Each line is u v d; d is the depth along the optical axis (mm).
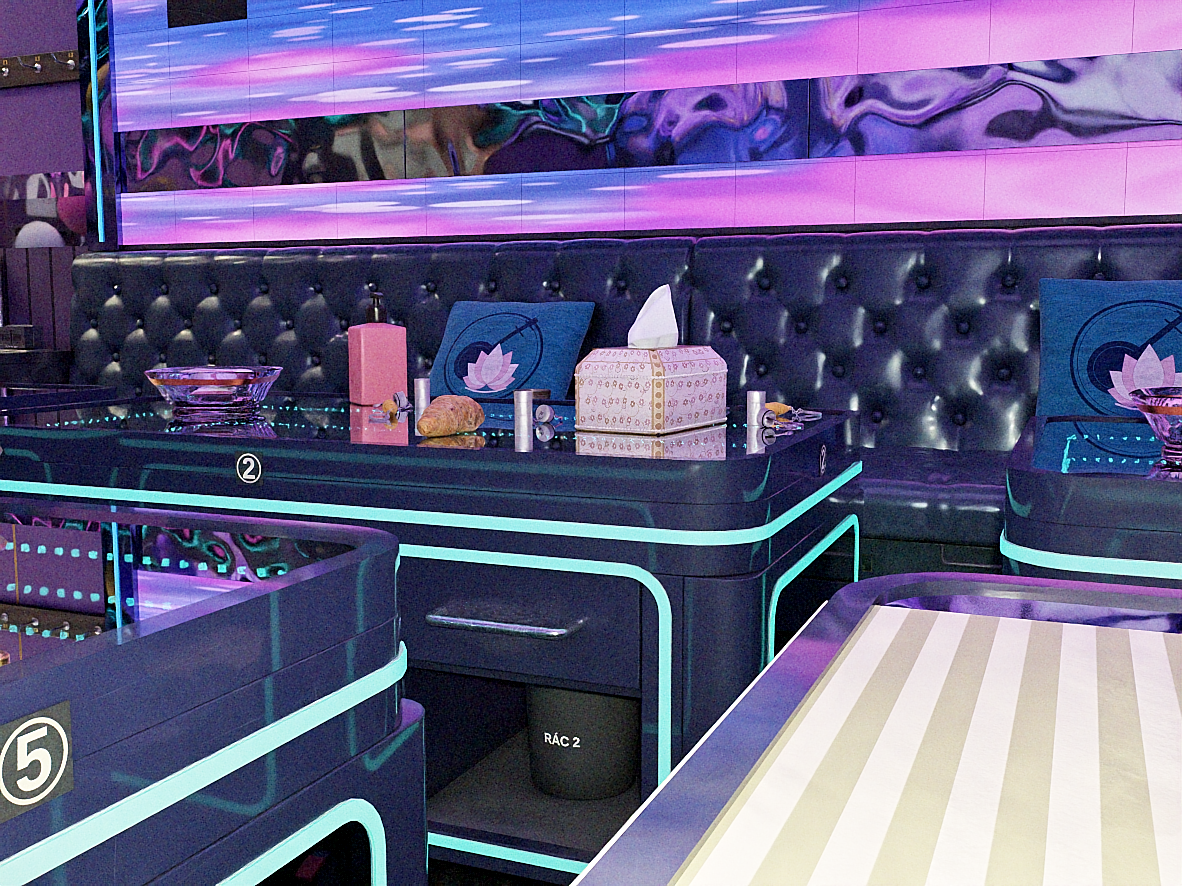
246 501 1396
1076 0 2802
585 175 3330
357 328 1900
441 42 3463
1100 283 2626
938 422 2839
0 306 4216
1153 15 2743
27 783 487
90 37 3901
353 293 3476
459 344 3165
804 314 2968
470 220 3485
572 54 3309
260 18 3700
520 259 3262
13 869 480
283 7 3663
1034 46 2848
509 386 3027
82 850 514
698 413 1535
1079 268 2715
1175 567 1033
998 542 2172
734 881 317
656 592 1204
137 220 3971
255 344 3620
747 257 3015
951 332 2833
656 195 3255
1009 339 2771
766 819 356
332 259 3504
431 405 1450
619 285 3162
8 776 478
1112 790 377
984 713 449
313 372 3540
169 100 3869
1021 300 2763
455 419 1441
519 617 1273
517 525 1258
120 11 3910
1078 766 397
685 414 1502
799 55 3066
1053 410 2581
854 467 1668
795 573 1341
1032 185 2880
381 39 3540
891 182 3009
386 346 1906
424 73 3495
